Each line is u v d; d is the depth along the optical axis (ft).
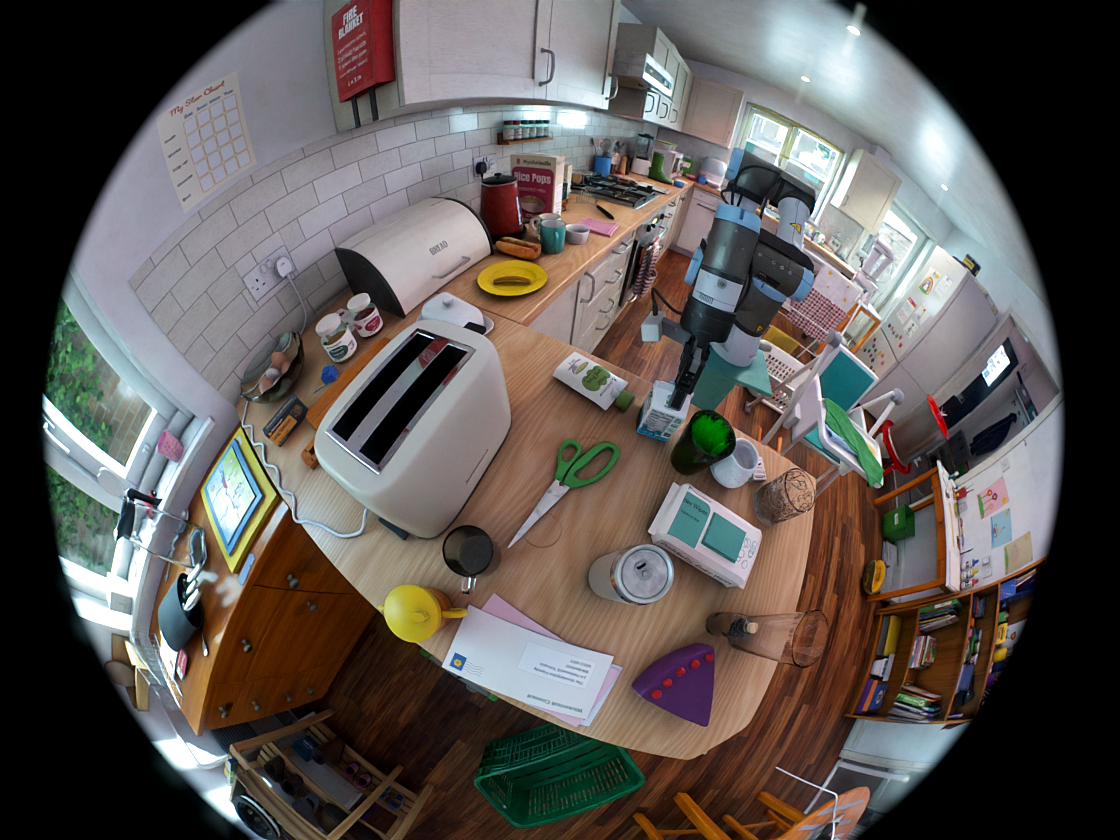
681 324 1.201
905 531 3.234
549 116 2.966
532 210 3.040
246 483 1.335
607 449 1.611
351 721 2.182
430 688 2.802
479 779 1.553
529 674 1.000
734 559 1.139
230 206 0.762
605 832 1.311
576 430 1.661
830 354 3.041
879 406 5.413
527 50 1.060
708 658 0.895
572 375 1.737
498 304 2.208
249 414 1.570
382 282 1.817
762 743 2.045
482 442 1.282
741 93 3.417
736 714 0.829
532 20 0.745
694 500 1.308
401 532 1.270
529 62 1.200
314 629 1.914
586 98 2.054
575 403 1.754
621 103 3.253
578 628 1.137
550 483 1.496
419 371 1.034
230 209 0.778
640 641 1.103
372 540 1.266
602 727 0.865
